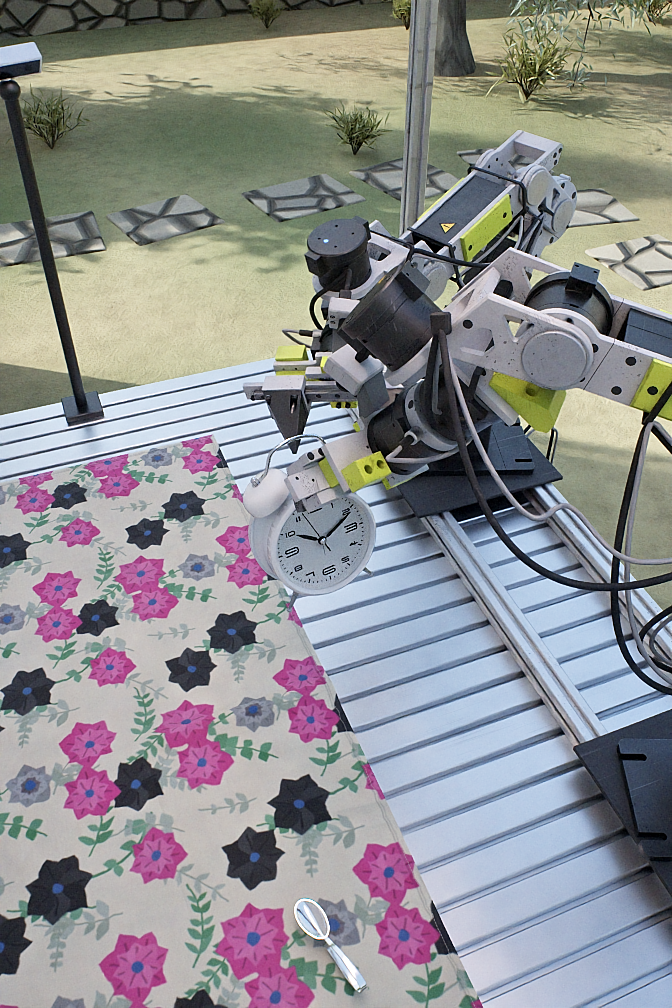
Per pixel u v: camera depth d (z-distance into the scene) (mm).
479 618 1064
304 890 811
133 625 1054
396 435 654
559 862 843
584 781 896
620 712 974
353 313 620
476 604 1081
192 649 1026
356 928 784
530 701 973
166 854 837
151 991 743
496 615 1033
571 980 750
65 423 1364
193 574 1118
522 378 571
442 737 948
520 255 591
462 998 739
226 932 781
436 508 1160
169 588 1100
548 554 1146
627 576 575
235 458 1302
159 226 3930
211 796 884
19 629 1049
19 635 1042
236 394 1423
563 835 852
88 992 741
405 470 696
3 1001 735
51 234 3874
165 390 1432
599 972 754
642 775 850
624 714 958
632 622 588
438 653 1023
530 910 796
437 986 746
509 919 790
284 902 802
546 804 877
